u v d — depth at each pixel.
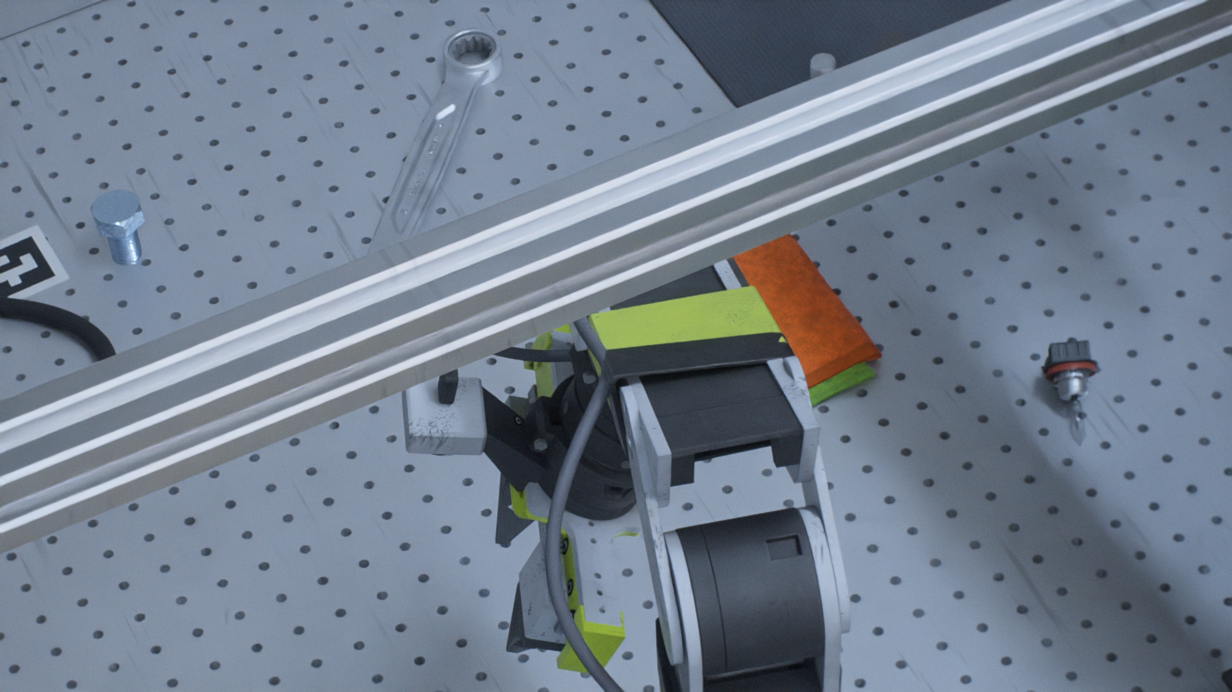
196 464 0.919
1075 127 1.966
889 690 1.698
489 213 0.940
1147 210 1.913
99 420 0.901
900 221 1.928
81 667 1.766
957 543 1.759
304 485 1.838
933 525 1.769
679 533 1.205
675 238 0.951
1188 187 1.922
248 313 0.923
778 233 0.959
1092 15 0.980
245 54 2.091
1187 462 1.779
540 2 2.095
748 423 1.179
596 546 1.510
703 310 1.302
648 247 0.949
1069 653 1.700
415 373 0.932
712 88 2.023
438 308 0.918
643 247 0.938
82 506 0.911
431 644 1.752
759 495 1.797
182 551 1.815
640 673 1.723
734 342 1.252
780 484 1.801
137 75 2.089
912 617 1.728
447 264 0.936
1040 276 1.886
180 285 1.956
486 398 1.501
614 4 2.086
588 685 1.722
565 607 1.238
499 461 1.505
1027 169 1.946
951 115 0.957
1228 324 1.845
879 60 0.966
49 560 1.820
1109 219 1.911
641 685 1.718
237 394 0.907
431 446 1.484
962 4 2.047
